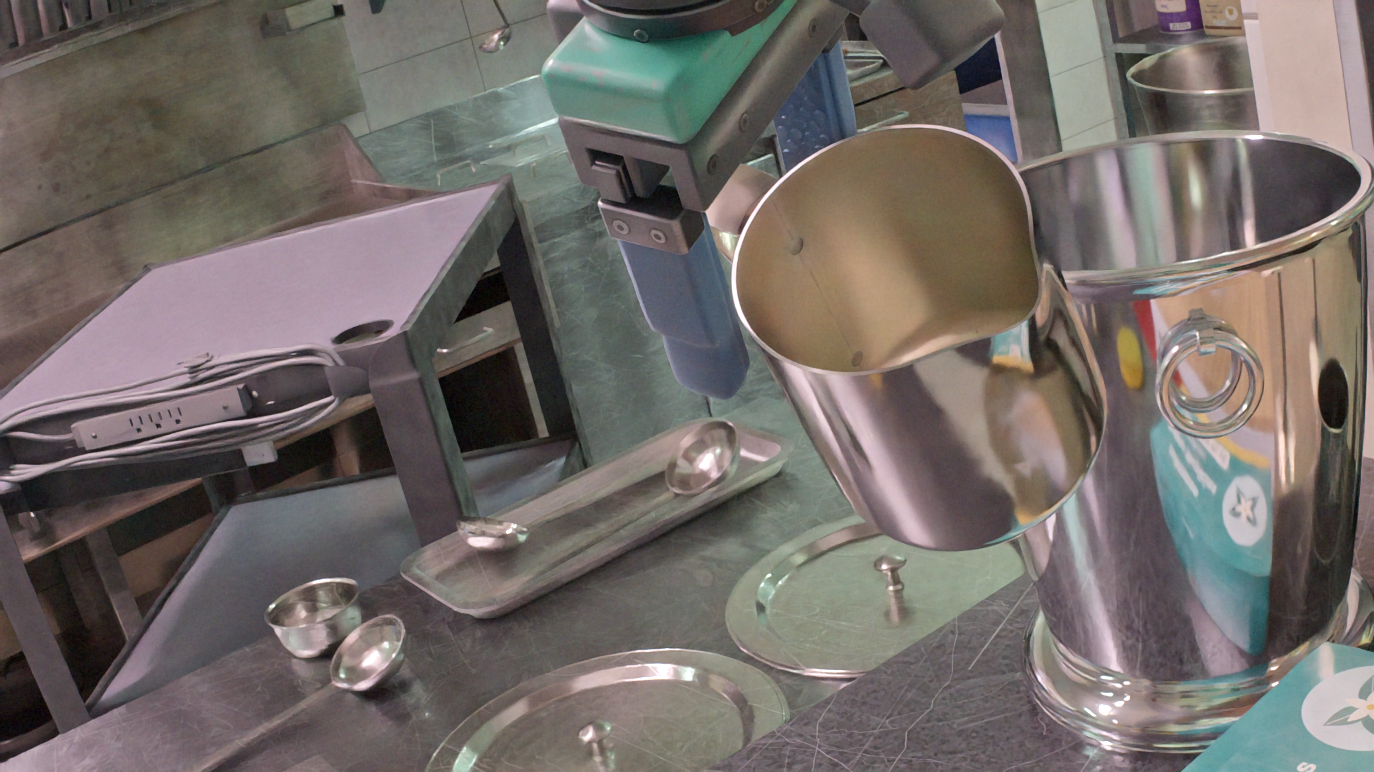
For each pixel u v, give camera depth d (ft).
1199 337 1.951
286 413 5.085
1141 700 2.312
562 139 11.267
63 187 10.110
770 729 3.509
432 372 5.217
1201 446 2.066
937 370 1.204
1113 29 15.310
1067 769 2.332
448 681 4.087
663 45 1.090
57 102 9.975
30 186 9.974
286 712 4.032
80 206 10.204
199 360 5.116
